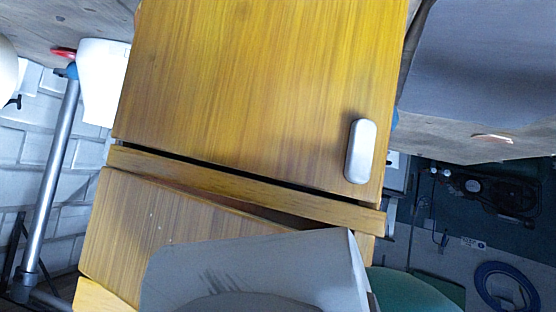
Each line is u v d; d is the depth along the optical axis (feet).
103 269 0.498
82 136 3.952
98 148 4.220
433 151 2.701
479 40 0.875
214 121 0.528
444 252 15.866
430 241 16.049
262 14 0.543
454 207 16.045
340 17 0.527
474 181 15.010
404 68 1.193
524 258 15.272
